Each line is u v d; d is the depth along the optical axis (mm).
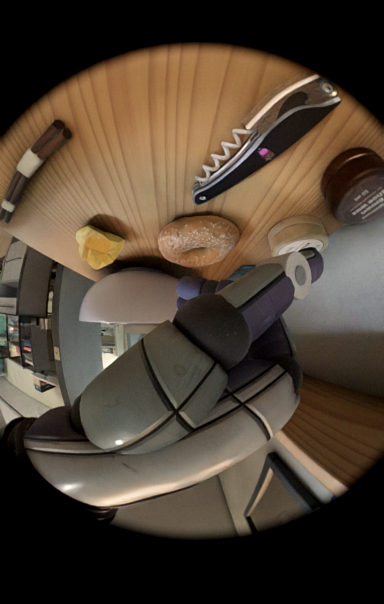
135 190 90
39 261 814
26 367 881
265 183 86
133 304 169
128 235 150
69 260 184
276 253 156
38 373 1050
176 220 125
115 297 169
